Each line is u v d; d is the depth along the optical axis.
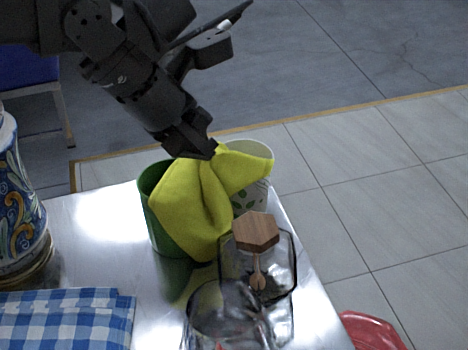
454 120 2.226
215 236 0.666
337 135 2.177
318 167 2.033
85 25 0.468
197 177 0.674
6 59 1.875
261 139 2.177
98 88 2.532
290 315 0.647
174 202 0.657
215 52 0.578
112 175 2.047
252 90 2.456
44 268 0.717
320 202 1.891
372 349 0.944
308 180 1.980
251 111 2.329
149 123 0.582
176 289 0.684
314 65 2.605
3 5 0.427
